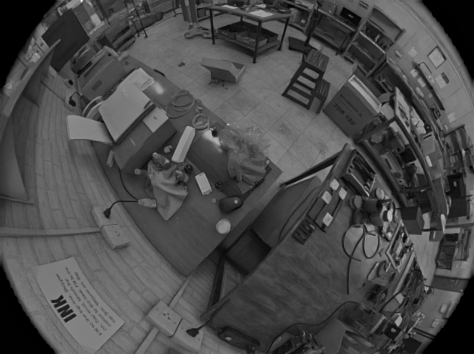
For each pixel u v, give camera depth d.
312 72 1.792
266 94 1.628
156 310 0.254
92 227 0.313
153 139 0.554
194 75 1.667
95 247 0.272
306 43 1.802
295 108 1.605
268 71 1.727
